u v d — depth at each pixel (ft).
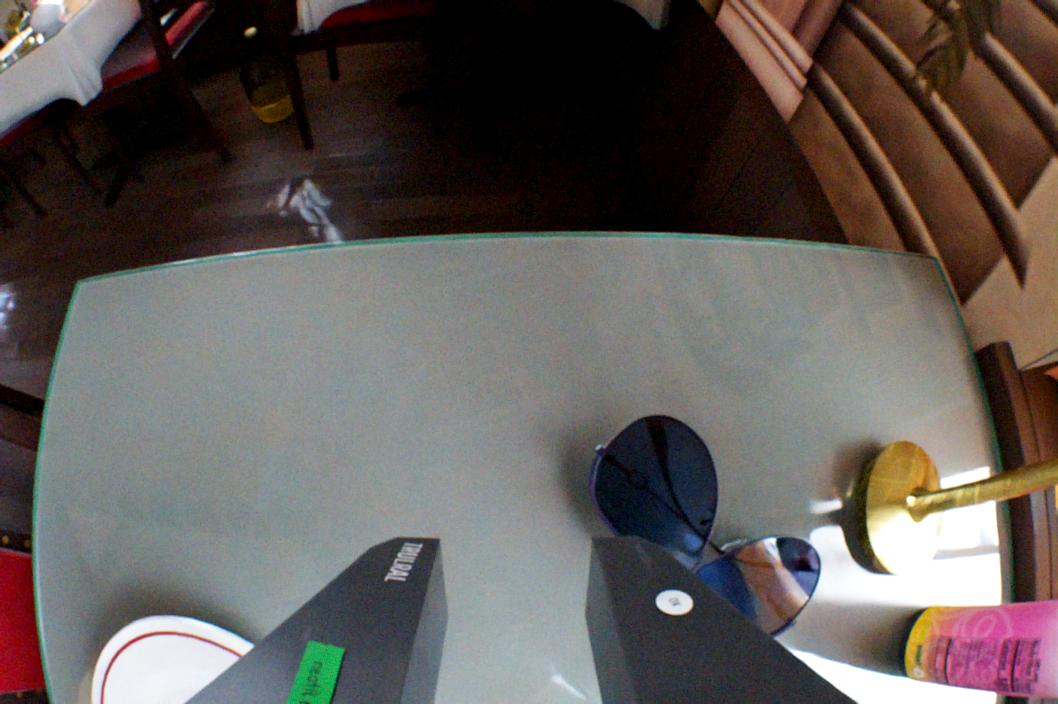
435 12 3.040
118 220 3.636
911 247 1.217
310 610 0.217
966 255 0.969
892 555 0.604
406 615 0.224
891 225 1.302
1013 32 0.528
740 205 2.387
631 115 4.000
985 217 0.865
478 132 4.223
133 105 4.498
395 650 0.195
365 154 4.115
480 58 3.981
